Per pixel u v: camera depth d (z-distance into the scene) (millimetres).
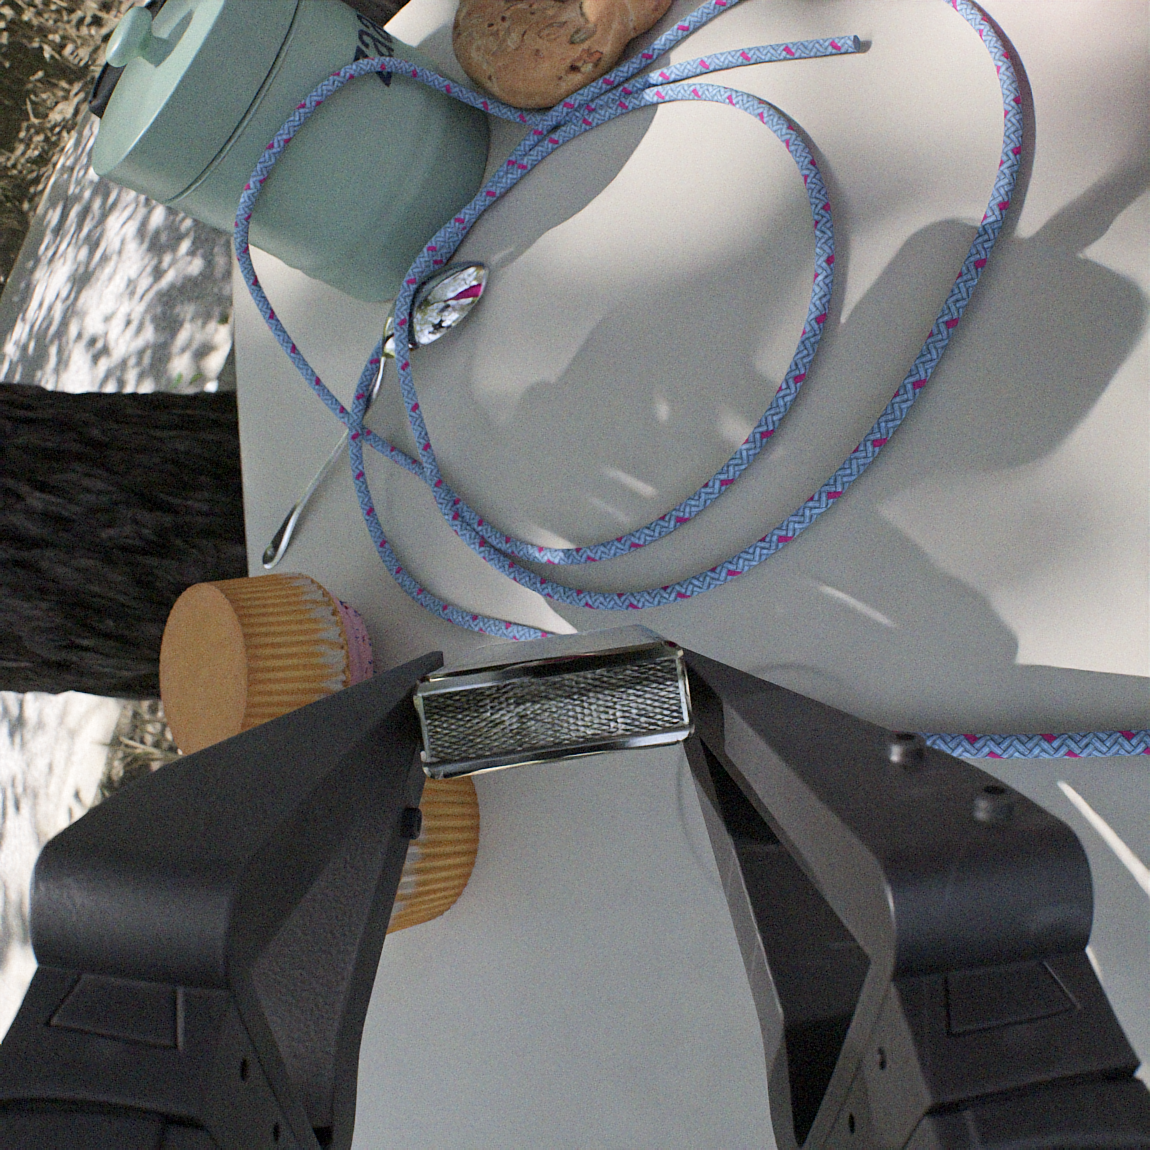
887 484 190
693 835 203
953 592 176
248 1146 66
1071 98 175
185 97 231
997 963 69
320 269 309
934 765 90
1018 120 179
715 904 196
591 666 114
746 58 235
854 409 198
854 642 187
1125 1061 59
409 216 294
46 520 1092
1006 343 179
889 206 202
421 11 365
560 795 230
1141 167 163
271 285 394
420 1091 240
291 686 248
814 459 202
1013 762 162
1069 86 176
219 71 232
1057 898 69
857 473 191
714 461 220
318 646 255
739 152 235
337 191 276
